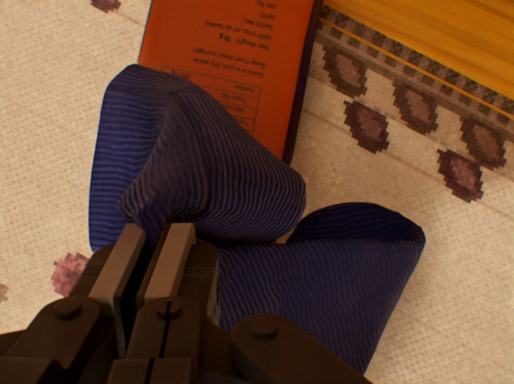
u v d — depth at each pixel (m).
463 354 0.257
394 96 0.270
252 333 0.113
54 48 0.275
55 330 0.117
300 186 0.206
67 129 0.270
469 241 0.263
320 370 0.104
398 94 0.270
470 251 0.262
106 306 0.129
